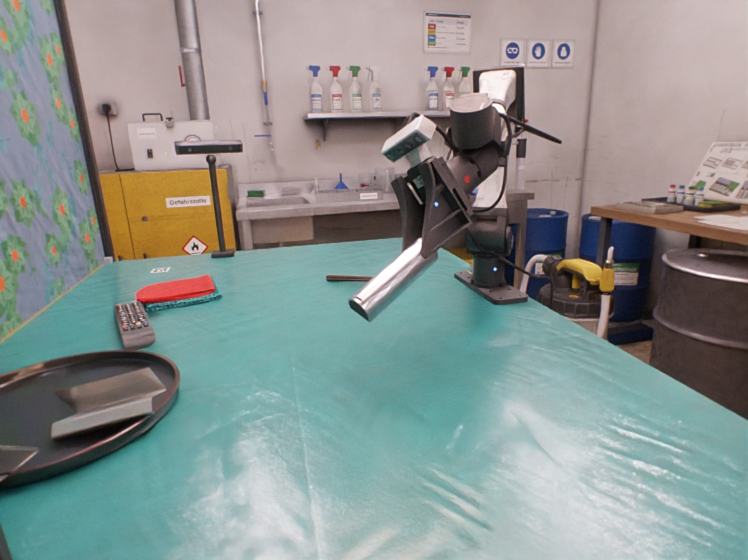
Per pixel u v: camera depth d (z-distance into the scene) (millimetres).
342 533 360
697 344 1601
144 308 872
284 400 551
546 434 471
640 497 386
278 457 451
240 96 2640
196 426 506
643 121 2787
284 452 458
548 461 432
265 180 2795
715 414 495
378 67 2658
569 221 3421
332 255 1258
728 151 2263
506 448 452
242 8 2529
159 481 424
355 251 1296
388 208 2361
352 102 2655
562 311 1685
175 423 512
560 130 3209
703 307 1564
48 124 996
